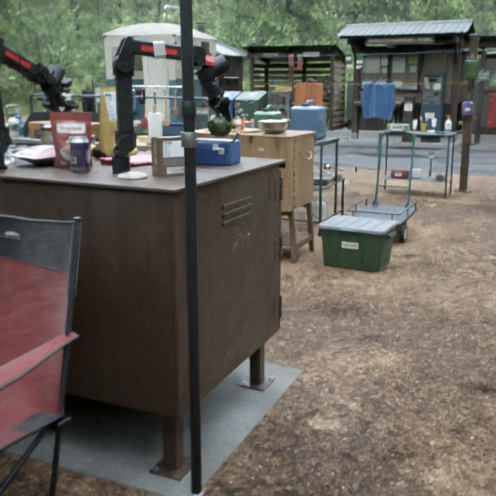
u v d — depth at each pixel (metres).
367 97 7.963
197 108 8.878
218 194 2.127
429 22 14.210
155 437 2.329
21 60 2.287
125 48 2.077
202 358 2.124
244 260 2.361
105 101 2.676
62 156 2.278
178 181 2.005
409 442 2.317
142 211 1.927
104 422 2.432
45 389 1.736
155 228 1.920
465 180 7.763
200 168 2.320
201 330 2.100
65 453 2.236
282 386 2.718
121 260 1.993
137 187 1.903
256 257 2.460
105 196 1.970
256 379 2.719
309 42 24.010
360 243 4.381
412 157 5.746
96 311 2.071
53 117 2.270
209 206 2.077
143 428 2.389
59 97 2.498
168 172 2.106
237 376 2.808
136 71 9.838
